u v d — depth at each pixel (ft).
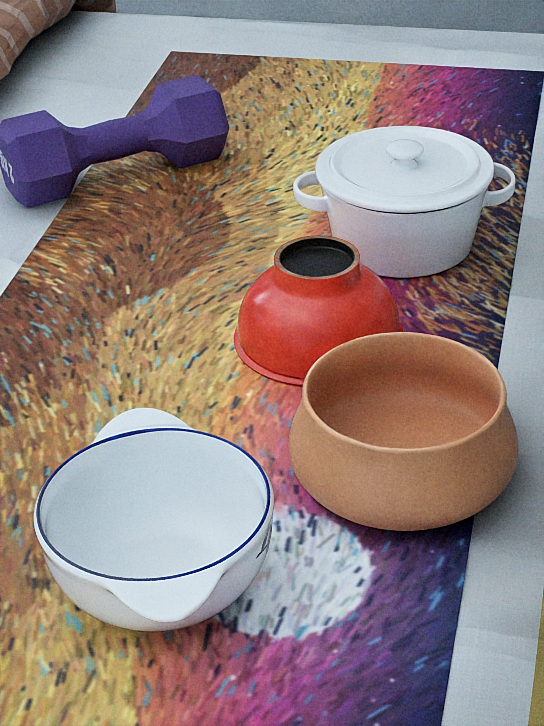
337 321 3.111
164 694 2.431
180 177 3.991
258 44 4.762
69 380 3.203
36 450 2.998
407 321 3.350
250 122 4.266
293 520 2.786
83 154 3.874
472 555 2.689
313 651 2.500
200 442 2.698
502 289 3.450
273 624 2.557
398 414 2.995
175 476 2.748
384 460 2.620
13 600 2.632
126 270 3.587
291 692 2.425
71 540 2.652
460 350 2.878
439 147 3.581
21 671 2.486
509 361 3.205
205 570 2.382
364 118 4.260
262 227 3.741
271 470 2.915
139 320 3.395
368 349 2.923
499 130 4.161
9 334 3.366
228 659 2.492
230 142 4.160
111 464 2.710
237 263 3.595
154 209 3.843
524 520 2.765
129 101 4.426
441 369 2.952
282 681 2.446
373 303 3.161
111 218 3.811
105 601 2.408
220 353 3.269
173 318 3.397
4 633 2.563
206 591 2.348
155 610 2.317
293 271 3.176
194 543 2.707
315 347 3.108
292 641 2.522
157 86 3.995
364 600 2.599
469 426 2.946
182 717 2.388
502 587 2.616
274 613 2.580
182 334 3.339
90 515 2.702
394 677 2.444
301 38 4.791
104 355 3.279
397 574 2.651
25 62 4.708
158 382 3.184
